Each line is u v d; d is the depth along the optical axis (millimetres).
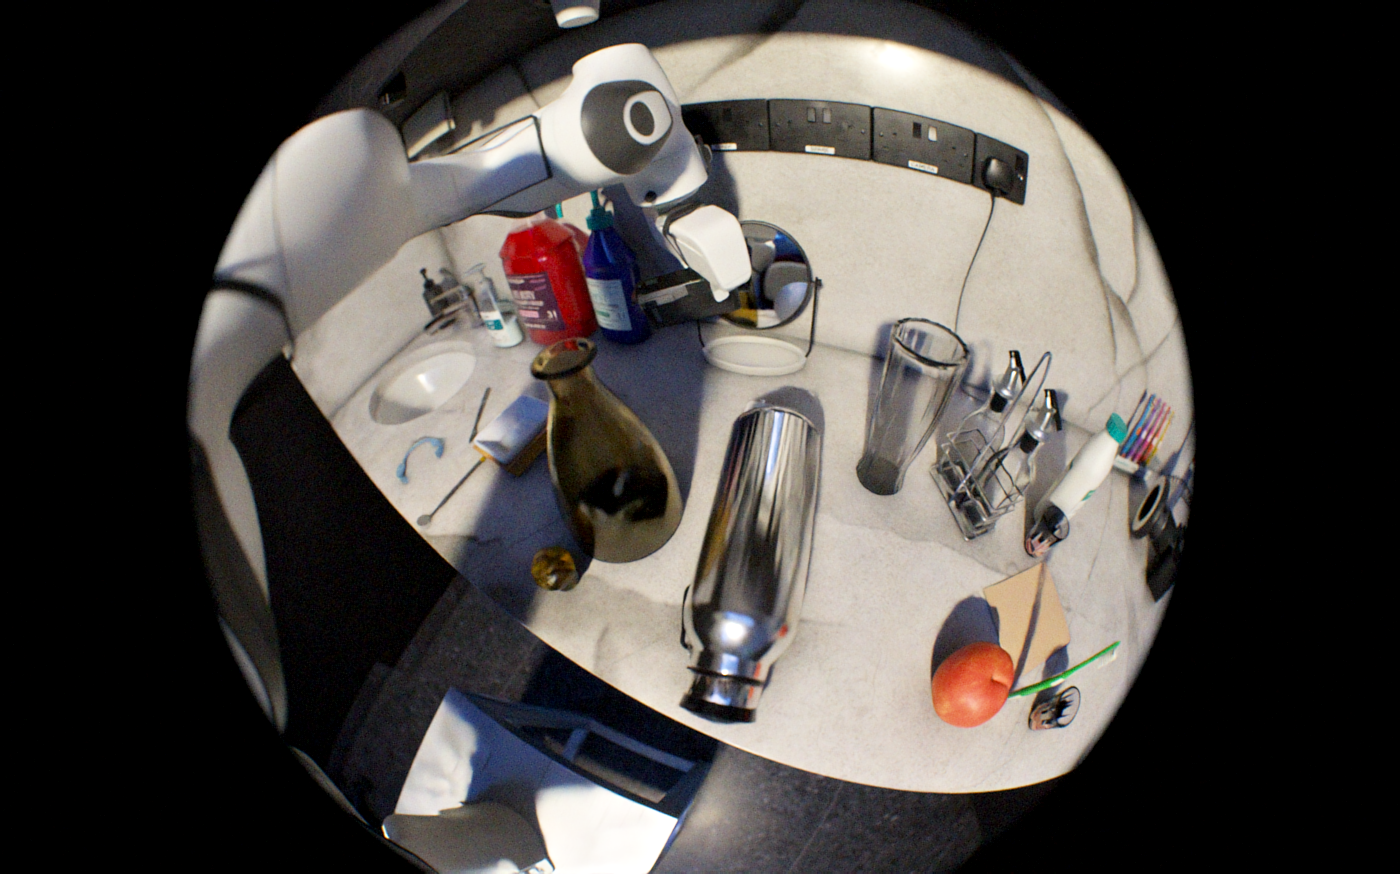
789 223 501
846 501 415
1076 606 245
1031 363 428
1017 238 322
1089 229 221
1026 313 385
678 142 281
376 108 263
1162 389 223
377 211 93
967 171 299
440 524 449
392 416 817
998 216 321
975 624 284
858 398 530
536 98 463
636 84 197
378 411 762
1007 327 420
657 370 626
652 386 597
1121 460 324
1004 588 298
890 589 334
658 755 807
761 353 616
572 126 191
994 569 318
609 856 259
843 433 487
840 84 303
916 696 253
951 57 178
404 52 129
